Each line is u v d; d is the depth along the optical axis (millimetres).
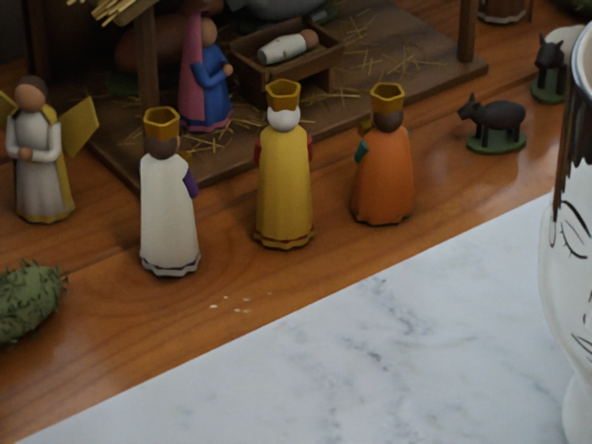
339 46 1083
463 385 748
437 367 759
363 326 784
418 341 774
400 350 769
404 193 985
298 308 930
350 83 1120
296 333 779
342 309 794
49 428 724
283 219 959
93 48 1142
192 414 732
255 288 945
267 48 1074
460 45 1137
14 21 1185
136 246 978
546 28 1204
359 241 983
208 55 1040
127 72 1101
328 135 1077
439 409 735
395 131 966
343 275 955
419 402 739
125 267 961
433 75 1130
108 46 1150
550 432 723
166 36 1102
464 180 1038
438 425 726
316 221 1000
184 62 1043
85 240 983
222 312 926
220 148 1052
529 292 806
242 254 972
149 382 749
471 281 813
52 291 908
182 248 939
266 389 746
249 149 1051
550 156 1061
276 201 951
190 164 941
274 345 772
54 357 893
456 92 1128
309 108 1093
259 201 961
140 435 720
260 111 1090
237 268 961
